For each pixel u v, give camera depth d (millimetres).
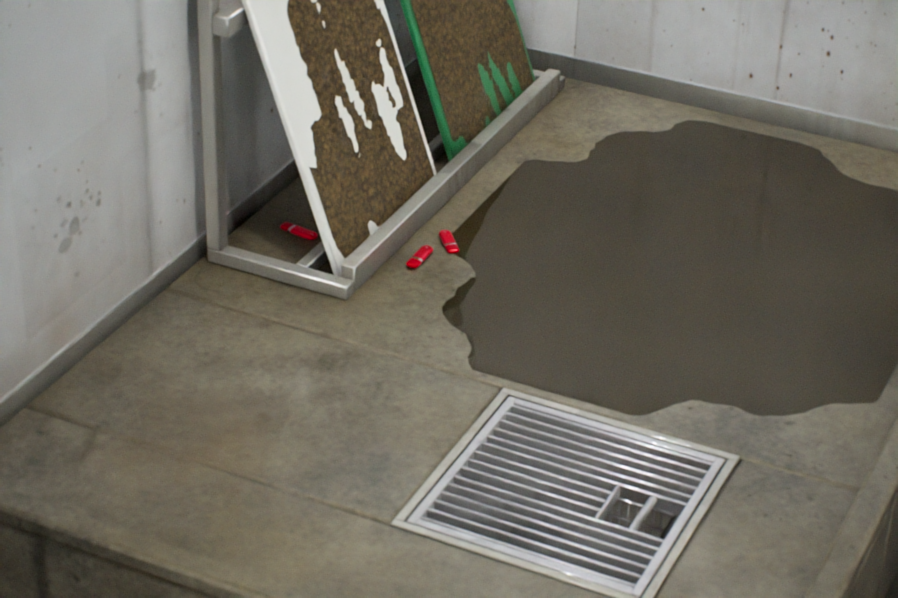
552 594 2412
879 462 2609
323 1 3006
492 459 2652
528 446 2693
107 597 2470
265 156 3206
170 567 2396
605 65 3646
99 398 2736
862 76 3438
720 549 2494
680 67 3584
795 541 2512
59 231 2714
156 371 2796
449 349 2864
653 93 3629
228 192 3123
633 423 2723
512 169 3336
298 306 2951
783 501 2582
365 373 2806
